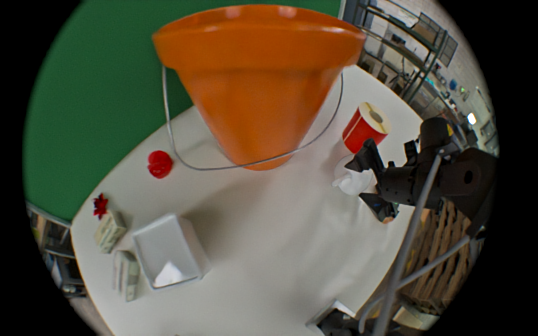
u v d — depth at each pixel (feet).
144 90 0.891
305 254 0.770
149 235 0.609
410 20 4.132
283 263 0.748
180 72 0.386
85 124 0.575
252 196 0.958
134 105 0.900
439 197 0.241
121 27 0.379
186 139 1.181
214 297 0.620
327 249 0.775
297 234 0.835
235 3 0.790
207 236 0.823
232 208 0.918
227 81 0.353
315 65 0.280
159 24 0.582
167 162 0.992
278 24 0.193
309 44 0.231
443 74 4.616
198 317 0.521
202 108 0.535
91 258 0.529
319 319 0.487
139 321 0.359
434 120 0.296
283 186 0.990
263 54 0.248
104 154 0.876
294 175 1.028
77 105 0.433
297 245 0.801
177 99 1.205
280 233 0.841
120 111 0.820
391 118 1.385
